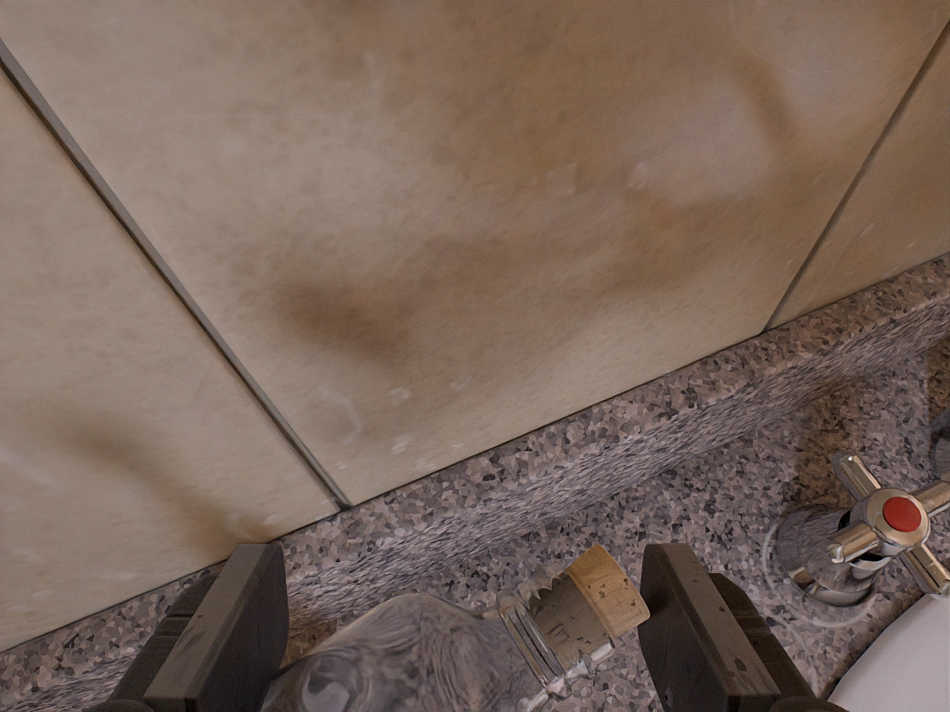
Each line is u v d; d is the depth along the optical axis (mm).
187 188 110
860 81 163
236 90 99
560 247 169
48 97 89
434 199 136
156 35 88
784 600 303
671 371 279
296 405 179
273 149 110
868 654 283
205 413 165
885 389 357
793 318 288
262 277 134
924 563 245
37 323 120
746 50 137
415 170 128
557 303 192
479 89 118
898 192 226
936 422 338
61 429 147
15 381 129
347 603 295
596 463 274
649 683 288
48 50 84
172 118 99
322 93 106
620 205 165
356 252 140
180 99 97
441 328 178
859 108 173
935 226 268
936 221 264
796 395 323
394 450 229
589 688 289
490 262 162
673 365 274
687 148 157
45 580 203
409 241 144
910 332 316
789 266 240
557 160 142
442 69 111
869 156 201
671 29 124
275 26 94
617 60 125
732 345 284
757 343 281
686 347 263
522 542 326
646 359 256
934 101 186
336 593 275
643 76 132
